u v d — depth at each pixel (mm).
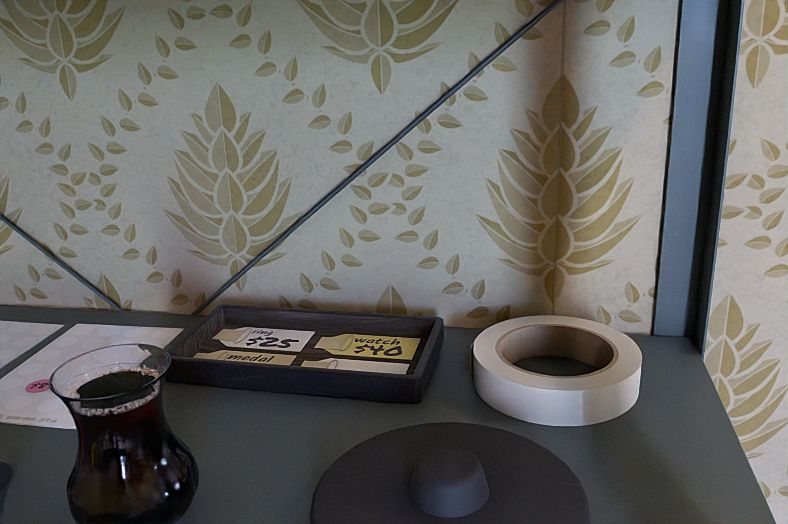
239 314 581
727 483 375
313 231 580
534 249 551
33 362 538
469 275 568
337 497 350
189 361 492
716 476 381
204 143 572
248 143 565
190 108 564
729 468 387
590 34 491
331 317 563
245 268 592
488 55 509
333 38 525
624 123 507
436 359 517
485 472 362
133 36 552
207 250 604
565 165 525
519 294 566
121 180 597
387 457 379
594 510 360
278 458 413
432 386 486
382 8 511
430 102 528
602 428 430
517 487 350
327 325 566
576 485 353
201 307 612
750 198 508
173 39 547
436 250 566
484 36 505
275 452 419
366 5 512
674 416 439
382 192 558
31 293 654
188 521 363
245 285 609
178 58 552
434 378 497
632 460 399
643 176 517
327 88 538
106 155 591
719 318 542
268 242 591
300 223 569
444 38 510
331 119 546
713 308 541
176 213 598
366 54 524
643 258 538
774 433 566
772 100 484
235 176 576
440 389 482
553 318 525
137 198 600
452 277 571
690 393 464
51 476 402
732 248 523
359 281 588
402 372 496
